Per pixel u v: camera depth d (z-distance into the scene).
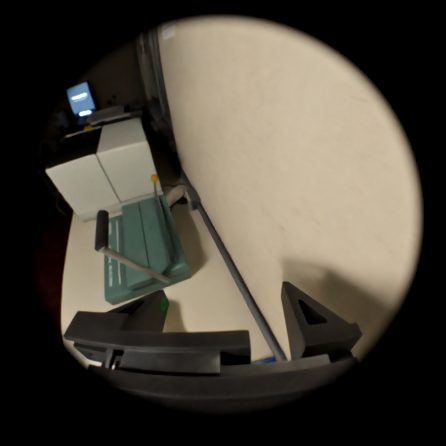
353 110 0.117
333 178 0.156
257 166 0.270
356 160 0.130
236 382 0.052
